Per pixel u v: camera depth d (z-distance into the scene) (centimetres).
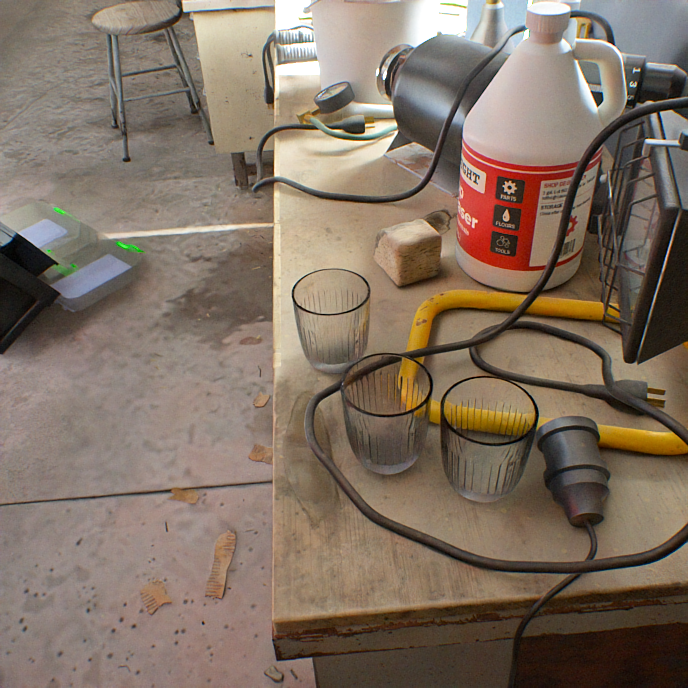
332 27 121.7
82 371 191.0
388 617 57.2
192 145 293.2
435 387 75.3
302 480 66.6
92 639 134.0
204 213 251.2
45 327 206.1
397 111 107.2
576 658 82.4
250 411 177.1
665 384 74.2
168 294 215.7
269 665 128.8
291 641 57.9
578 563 55.3
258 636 133.1
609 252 92.7
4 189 271.0
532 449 68.4
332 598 57.5
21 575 144.9
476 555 58.4
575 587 57.4
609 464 66.6
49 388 186.5
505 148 76.0
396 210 103.0
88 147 295.8
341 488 65.8
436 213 101.9
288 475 67.2
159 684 127.1
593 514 59.6
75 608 138.9
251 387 183.6
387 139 120.7
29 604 140.0
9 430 175.7
